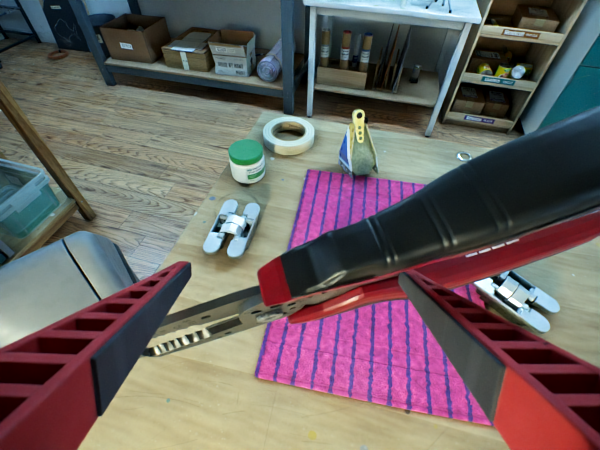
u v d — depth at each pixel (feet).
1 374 0.190
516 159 0.273
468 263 0.478
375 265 0.293
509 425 0.203
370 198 1.979
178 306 1.511
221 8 8.417
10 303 1.659
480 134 7.352
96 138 7.087
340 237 0.301
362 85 7.103
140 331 0.261
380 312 1.488
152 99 8.222
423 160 2.253
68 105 8.002
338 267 0.292
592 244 1.779
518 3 6.601
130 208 5.708
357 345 1.387
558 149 0.265
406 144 2.374
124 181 6.172
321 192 2.009
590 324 1.471
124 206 5.739
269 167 2.183
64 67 9.422
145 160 6.597
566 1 5.881
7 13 10.324
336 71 7.032
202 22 8.830
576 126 0.268
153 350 0.426
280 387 1.286
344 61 6.867
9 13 10.304
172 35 9.354
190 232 1.805
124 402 1.243
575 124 0.269
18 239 4.539
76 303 1.800
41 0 9.524
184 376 1.309
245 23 8.536
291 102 7.538
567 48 5.978
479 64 6.797
